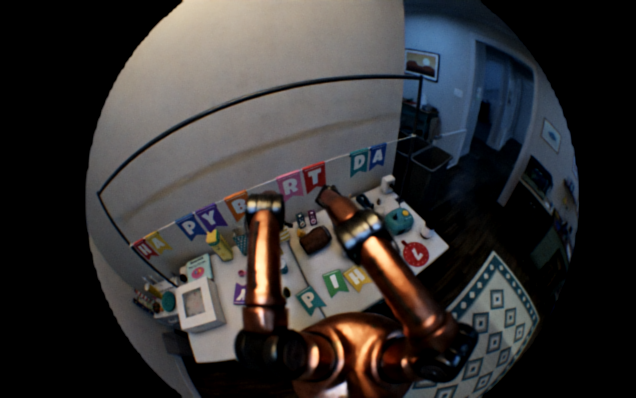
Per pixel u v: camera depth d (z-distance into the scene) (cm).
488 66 393.0
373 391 11.5
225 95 65.9
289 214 130.9
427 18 179.0
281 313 28.9
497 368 56.1
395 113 118.9
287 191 85.3
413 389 83.9
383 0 57.8
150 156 58.6
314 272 105.7
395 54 88.0
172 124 58.5
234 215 78.3
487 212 217.6
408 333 25.0
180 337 96.8
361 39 74.7
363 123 112.7
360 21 66.3
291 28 58.2
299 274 105.0
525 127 369.4
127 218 61.8
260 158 95.3
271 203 42.1
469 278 155.4
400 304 26.8
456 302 139.9
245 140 84.9
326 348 33.7
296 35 61.8
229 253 107.7
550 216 107.1
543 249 114.4
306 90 83.6
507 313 107.8
